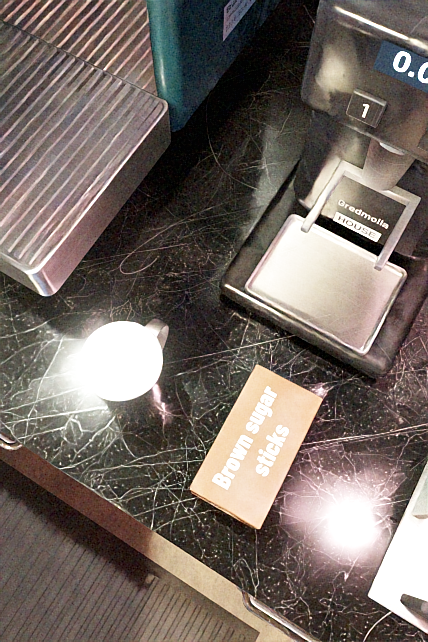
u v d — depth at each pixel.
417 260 0.559
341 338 0.544
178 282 0.611
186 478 0.537
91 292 0.606
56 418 0.556
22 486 1.389
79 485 1.396
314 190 0.540
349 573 0.509
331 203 0.543
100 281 0.610
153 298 0.604
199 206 0.646
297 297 0.559
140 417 0.552
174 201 0.648
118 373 0.476
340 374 0.576
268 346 0.586
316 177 0.522
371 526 0.523
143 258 0.621
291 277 0.567
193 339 0.588
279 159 0.671
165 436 0.551
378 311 0.555
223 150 0.674
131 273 0.614
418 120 0.328
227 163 0.668
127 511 0.526
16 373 0.572
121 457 0.544
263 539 0.518
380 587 0.498
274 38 0.739
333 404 0.565
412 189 0.466
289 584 0.505
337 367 0.578
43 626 1.279
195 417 0.558
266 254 0.569
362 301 0.559
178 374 0.574
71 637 1.272
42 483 1.397
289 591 0.503
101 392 0.470
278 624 0.572
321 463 0.544
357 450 0.548
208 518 0.524
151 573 1.321
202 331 0.591
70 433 0.551
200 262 0.620
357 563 0.512
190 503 0.529
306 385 0.571
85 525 1.359
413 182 0.459
